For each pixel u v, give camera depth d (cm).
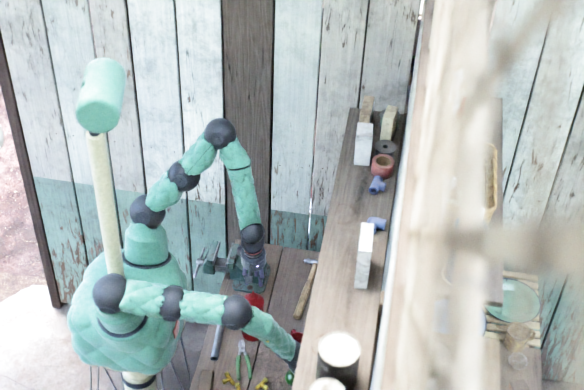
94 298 264.0
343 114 335.2
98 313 272.1
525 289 35.5
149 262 293.3
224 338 329.3
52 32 333.6
